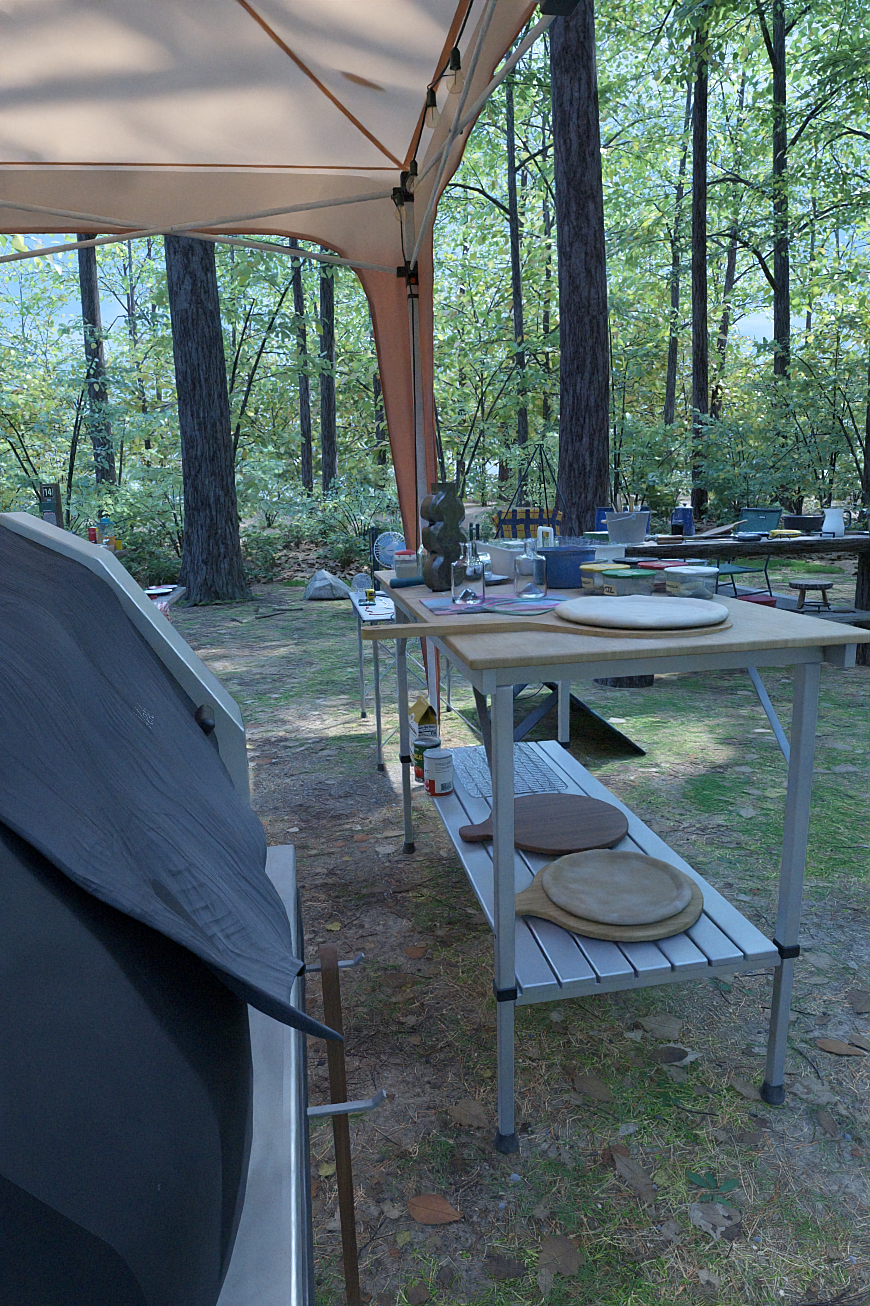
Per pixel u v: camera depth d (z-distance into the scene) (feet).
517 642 3.744
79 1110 0.634
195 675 2.041
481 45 4.917
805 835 4.117
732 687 13.821
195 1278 0.689
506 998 3.988
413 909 6.758
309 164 7.886
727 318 126.256
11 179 7.565
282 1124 1.469
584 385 28.807
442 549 5.654
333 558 38.428
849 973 5.620
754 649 3.626
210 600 27.336
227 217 7.865
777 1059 4.402
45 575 1.483
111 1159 0.633
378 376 105.963
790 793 4.108
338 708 13.278
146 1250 0.622
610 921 4.396
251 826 1.560
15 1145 0.576
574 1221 3.755
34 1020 0.644
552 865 5.032
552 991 4.054
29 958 0.674
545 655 3.457
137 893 0.815
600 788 6.634
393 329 8.564
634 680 13.996
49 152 7.315
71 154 7.379
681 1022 5.174
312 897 7.019
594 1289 3.407
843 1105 4.387
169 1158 0.681
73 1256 0.586
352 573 35.526
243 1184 0.845
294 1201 1.303
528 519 25.887
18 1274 0.576
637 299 119.357
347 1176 2.475
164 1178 0.666
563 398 29.550
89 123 6.981
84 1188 0.601
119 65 6.439
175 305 25.467
